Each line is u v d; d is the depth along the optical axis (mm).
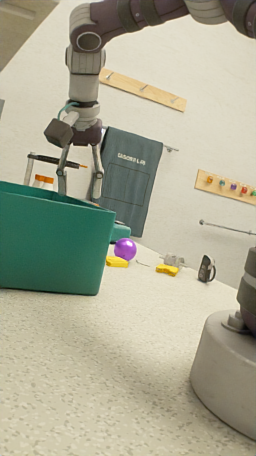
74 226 413
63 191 557
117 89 2002
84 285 433
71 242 415
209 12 337
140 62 2029
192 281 664
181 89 2183
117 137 1965
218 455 187
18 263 391
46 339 295
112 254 752
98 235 429
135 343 330
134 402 230
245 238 2658
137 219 2124
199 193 2390
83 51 409
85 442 179
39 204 390
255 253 255
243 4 293
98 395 229
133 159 2044
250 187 2569
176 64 2134
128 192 2065
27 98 1797
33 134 1849
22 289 400
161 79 2110
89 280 435
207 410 237
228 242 2587
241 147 2480
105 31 385
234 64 2326
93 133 494
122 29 382
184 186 2327
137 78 2042
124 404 225
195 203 2390
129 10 360
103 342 316
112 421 204
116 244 697
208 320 284
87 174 2025
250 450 196
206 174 2372
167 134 2200
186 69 2171
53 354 272
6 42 1014
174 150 2162
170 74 2130
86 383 241
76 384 237
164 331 377
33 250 396
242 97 2406
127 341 330
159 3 348
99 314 385
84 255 426
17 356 254
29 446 165
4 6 734
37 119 1842
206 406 239
